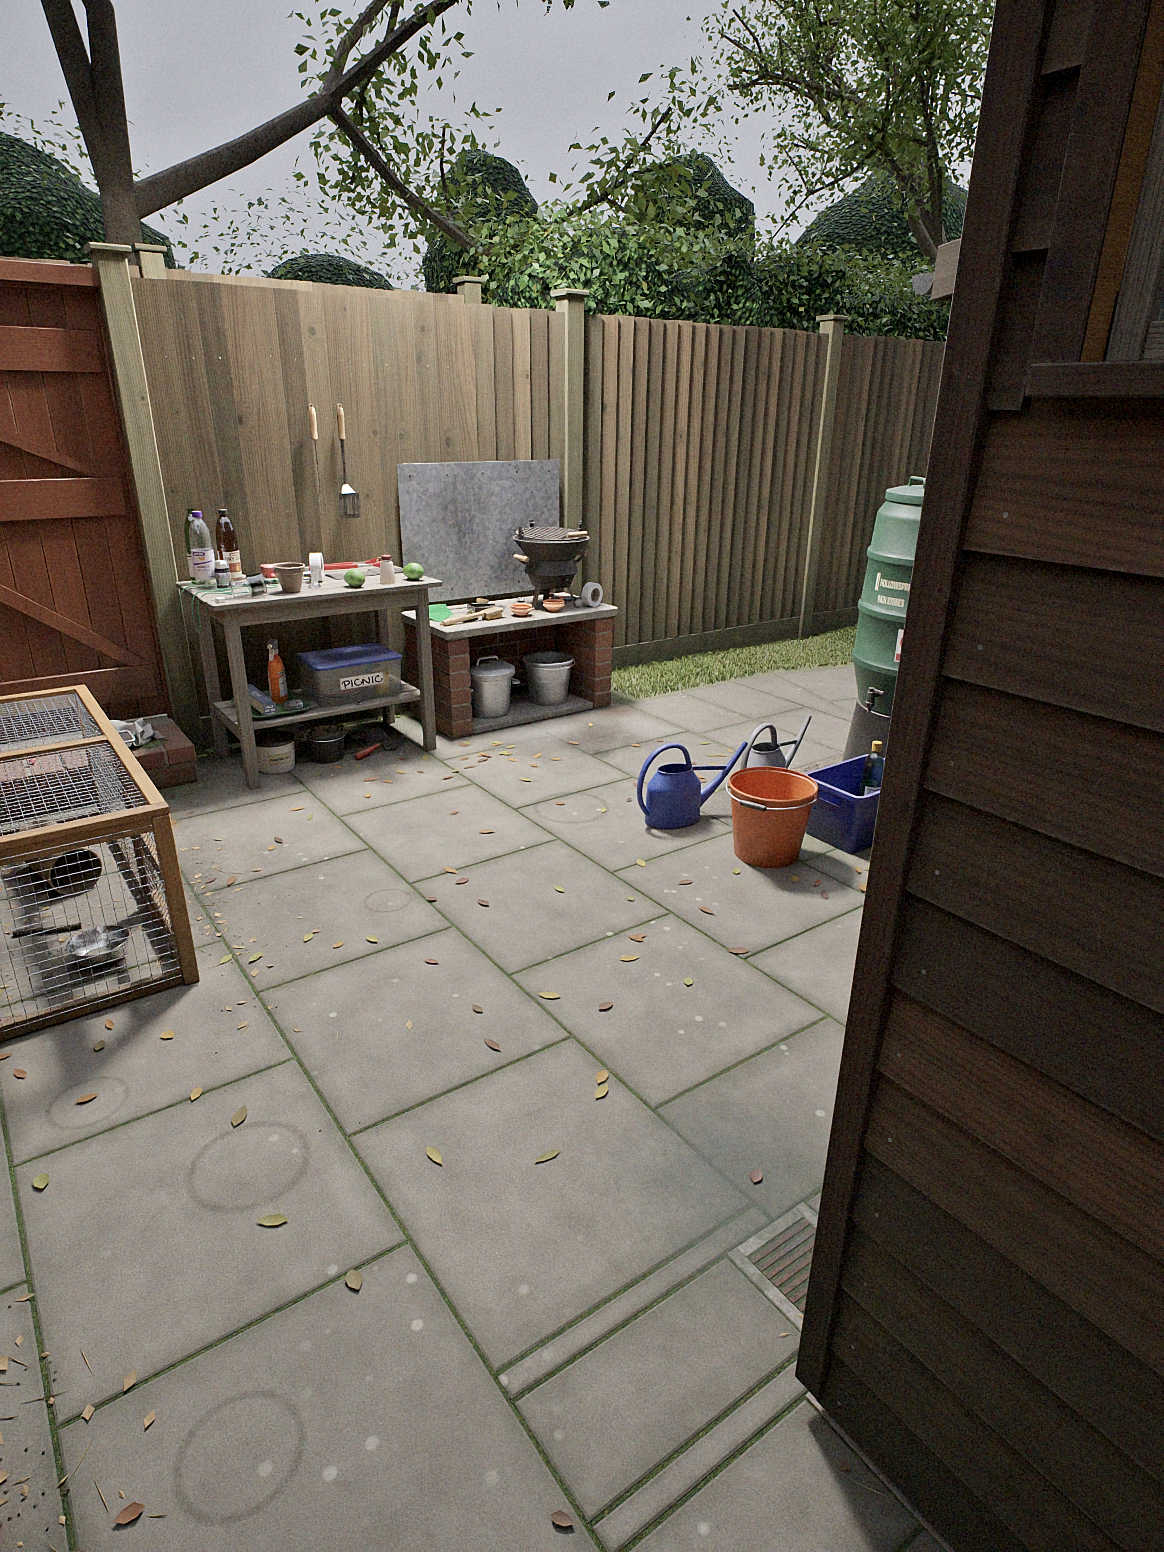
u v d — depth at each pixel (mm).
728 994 2315
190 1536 1196
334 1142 1836
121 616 3586
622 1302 1515
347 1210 1682
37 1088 1971
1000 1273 1031
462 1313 1494
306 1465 1277
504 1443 1307
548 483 4425
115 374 3257
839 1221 1205
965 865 950
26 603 3364
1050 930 884
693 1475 1271
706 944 2529
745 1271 1572
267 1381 1386
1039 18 710
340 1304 1506
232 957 2449
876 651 3377
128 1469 1270
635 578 4958
